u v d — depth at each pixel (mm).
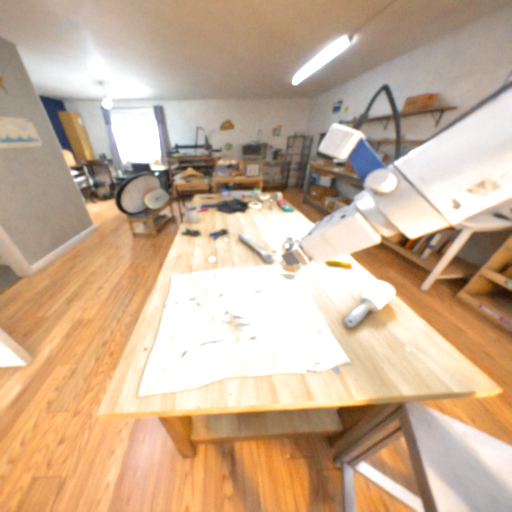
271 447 814
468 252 1733
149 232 2601
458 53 1757
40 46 1906
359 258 2087
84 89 3423
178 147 4547
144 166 3834
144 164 3811
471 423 870
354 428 663
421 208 140
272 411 755
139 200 2617
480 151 115
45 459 795
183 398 362
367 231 165
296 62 2431
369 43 1985
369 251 2212
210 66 2501
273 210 1325
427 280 1575
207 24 1606
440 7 1457
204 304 569
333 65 2556
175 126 4655
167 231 2819
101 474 756
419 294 1591
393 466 760
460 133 126
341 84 3422
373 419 562
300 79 2940
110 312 1483
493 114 115
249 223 1124
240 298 588
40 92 3556
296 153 5101
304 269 715
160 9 1414
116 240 2588
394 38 1896
